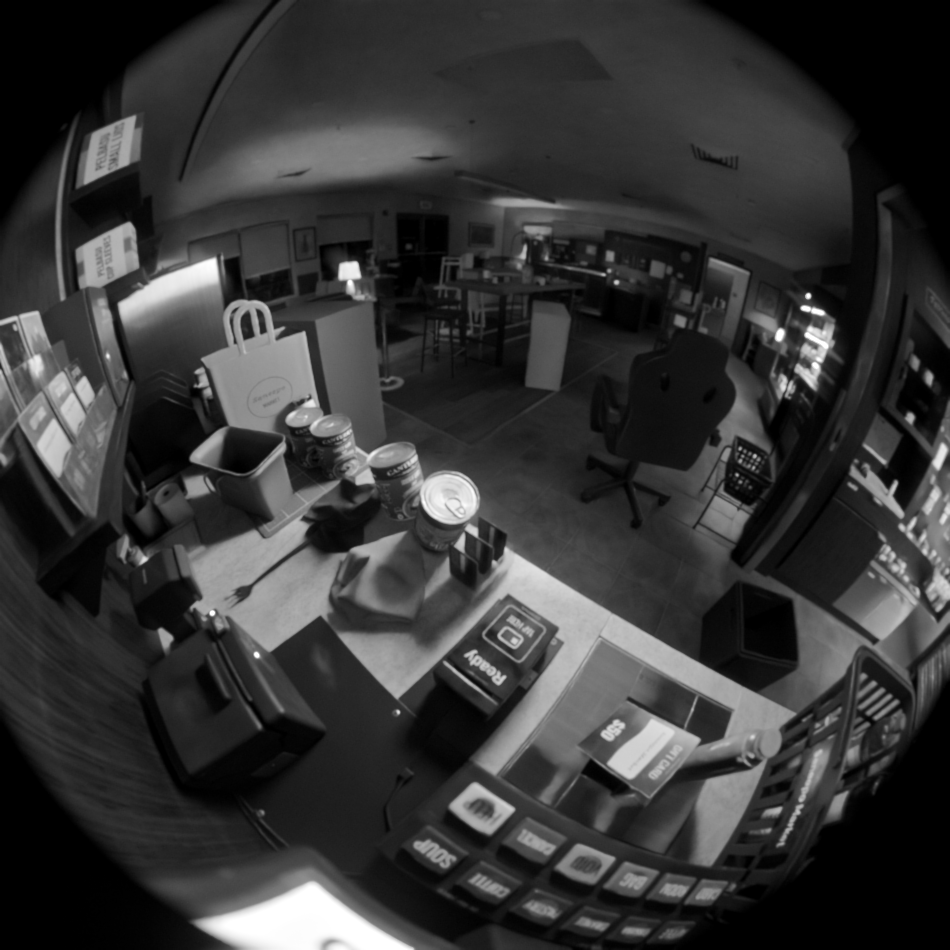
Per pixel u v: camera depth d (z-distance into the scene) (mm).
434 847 129
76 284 293
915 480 436
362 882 133
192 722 178
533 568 525
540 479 2095
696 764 200
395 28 448
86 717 73
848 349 688
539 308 2921
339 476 680
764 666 760
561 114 1517
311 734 270
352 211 5124
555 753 293
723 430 2778
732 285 6665
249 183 2680
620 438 1457
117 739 94
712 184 1962
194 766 141
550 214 7386
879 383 541
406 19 379
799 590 1225
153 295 719
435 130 2122
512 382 3281
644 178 2732
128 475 602
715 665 924
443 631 436
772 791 137
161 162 951
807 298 1904
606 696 348
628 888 70
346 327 1665
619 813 210
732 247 4700
